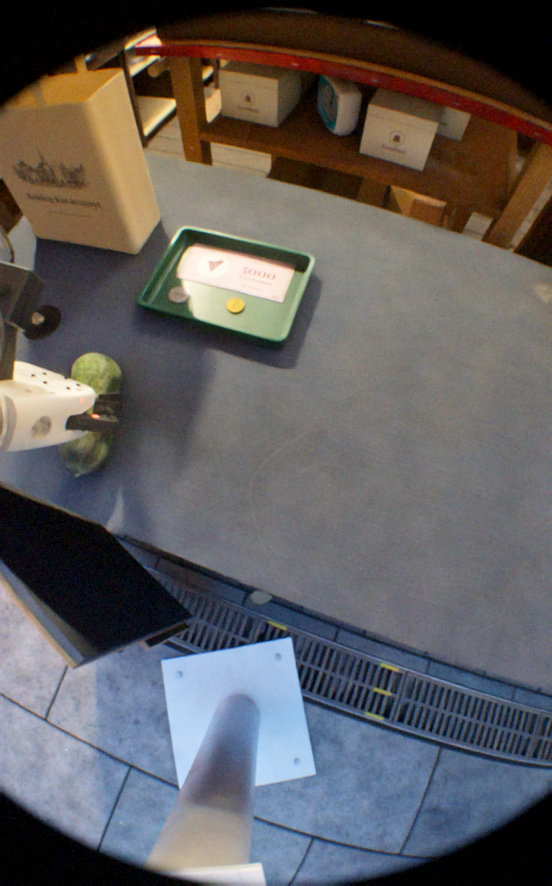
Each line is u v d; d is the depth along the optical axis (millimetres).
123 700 1108
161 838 428
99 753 1050
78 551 784
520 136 2051
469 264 550
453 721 1102
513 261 557
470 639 376
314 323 504
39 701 1093
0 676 1111
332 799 1023
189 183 599
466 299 526
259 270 527
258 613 1209
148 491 423
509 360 492
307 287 525
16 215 1599
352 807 1014
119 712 1096
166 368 476
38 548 617
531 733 1083
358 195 958
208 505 419
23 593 460
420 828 985
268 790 1030
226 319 499
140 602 829
